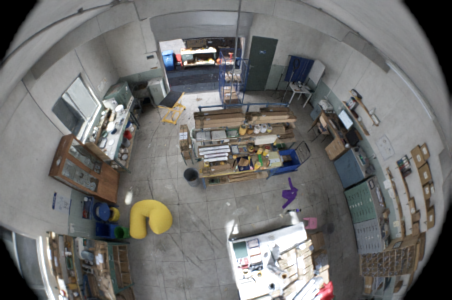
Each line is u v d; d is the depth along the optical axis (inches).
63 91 52.39
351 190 99.27
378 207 66.42
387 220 57.30
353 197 95.65
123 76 132.23
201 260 83.50
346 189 113.06
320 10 21.61
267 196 111.93
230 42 206.78
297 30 109.82
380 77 61.61
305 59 133.79
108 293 37.23
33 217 20.27
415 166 35.24
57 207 42.71
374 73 67.11
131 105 133.00
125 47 103.21
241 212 104.67
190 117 156.50
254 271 58.43
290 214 103.14
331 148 126.60
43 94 33.83
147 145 134.69
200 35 111.91
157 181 115.32
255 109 167.79
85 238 54.49
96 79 90.18
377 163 82.54
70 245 38.01
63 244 35.83
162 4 29.96
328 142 146.20
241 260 60.49
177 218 99.95
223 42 205.58
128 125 127.25
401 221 38.33
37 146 33.22
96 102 97.16
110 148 95.07
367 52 43.32
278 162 93.91
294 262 57.52
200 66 227.49
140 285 65.13
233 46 214.29
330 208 103.60
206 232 95.51
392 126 61.20
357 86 94.38
